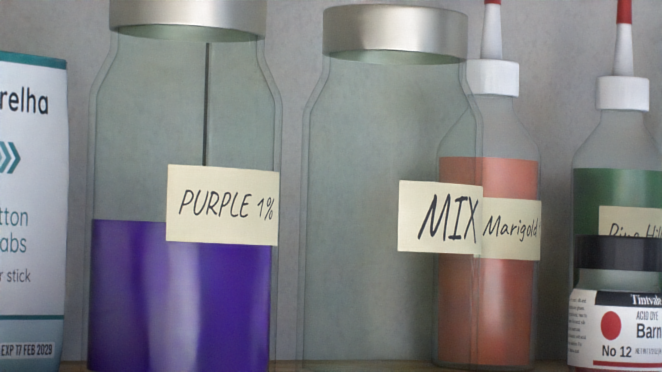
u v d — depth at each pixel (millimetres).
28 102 771
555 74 1090
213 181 759
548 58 1086
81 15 900
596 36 1110
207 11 765
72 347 898
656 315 900
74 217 898
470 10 1050
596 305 898
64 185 785
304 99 981
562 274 1093
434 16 830
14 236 765
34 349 774
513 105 1070
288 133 974
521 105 1073
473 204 841
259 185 773
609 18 1116
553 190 1089
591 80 1107
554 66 1089
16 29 879
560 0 1092
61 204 784
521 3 1073
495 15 977
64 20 895
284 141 973
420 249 818
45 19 889
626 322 894
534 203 963
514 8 1070
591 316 900
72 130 897
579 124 1101
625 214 1010
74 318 898
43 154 777
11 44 878
